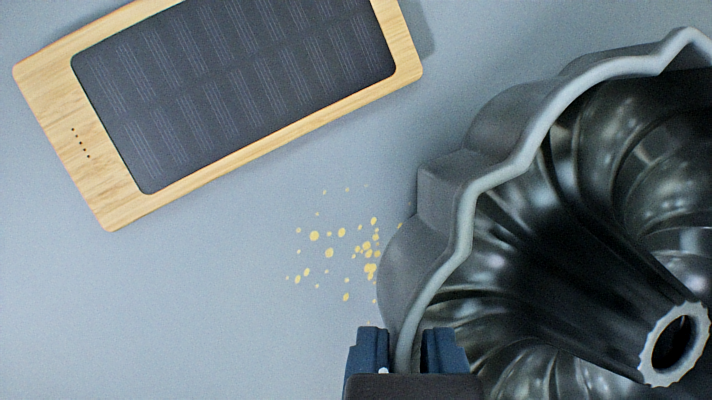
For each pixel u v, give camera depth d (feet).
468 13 0.830
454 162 0.693
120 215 0.676
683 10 0.972
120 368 0.794
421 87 0.838
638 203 1.036
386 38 0.734
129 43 0.626
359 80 0.740
